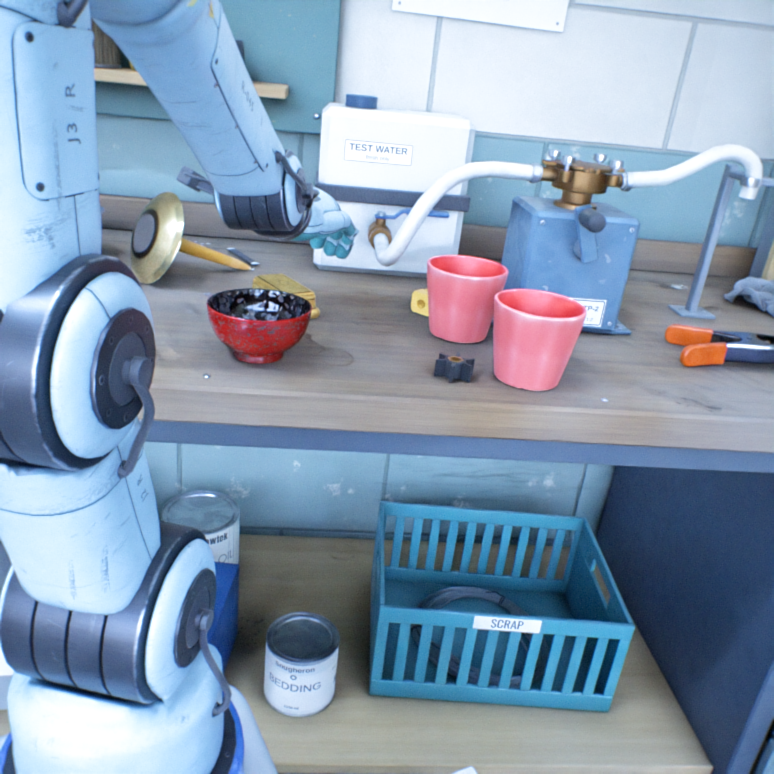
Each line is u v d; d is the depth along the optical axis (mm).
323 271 1248
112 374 376
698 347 978
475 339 987
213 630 1179
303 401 804
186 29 458
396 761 1177
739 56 1343
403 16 1278
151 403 409
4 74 312
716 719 1226
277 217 709
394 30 1287
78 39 343
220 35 506
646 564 1500
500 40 1305
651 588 1474
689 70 1347
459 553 1694
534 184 1415
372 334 990
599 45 1319
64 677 517
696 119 1385
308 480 1659
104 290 369
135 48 467
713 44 1332
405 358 922
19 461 406
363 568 1612
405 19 1281
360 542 1696
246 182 644
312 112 1313
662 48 1329
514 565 1557
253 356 853
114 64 1196
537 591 1584
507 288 1102
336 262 1240
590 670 1265
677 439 857
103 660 499
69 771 527
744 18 1317
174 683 545
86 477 413
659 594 1440
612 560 1660
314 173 1379
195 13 453
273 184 670
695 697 1293
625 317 1172
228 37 524
